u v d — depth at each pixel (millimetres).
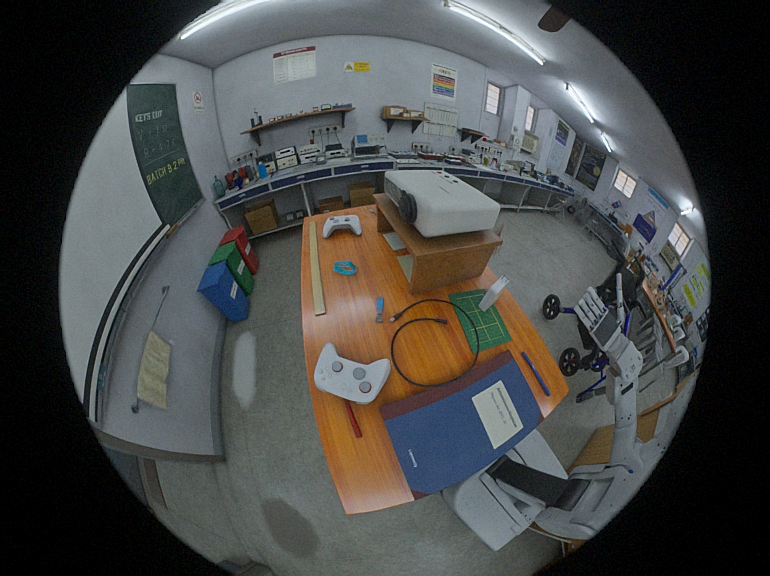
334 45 729
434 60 1035
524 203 3168
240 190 1222
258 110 1063
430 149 2035
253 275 1604
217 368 927
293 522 341
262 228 1891
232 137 1144
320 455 703
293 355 1109
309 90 1116
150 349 350
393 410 296
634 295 489
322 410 306
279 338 1184
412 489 189
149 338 363
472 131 1729
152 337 384
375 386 306
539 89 996
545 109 1557
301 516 390
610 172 1636
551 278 1614
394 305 480
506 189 2753
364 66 1036
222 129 1004
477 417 275
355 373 318
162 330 501
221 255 1099
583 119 956
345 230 713
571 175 2883
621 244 2024
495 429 251
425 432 266
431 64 1085
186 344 683
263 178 1376
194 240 910
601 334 224
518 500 298
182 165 612
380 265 578
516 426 246
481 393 307
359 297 496
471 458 219
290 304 1386
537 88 1001
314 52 742
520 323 433
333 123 1518
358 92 1293
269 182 1301
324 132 1543
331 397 326
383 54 936
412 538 324
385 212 511
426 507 485
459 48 778
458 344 405
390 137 1833
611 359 193
